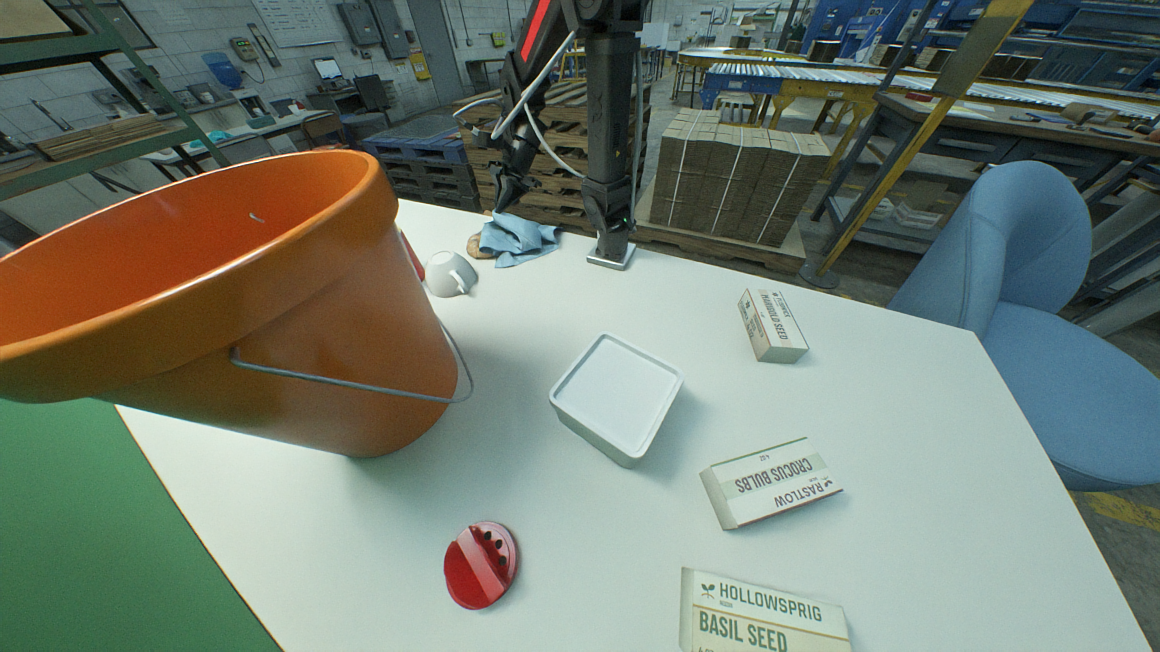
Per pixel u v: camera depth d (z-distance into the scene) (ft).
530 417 1.141
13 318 0.449
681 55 15.905
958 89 3.047
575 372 1.035
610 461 1.016
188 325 0.377
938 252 2.073
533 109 1.656
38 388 0.326
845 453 0.990
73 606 0.471
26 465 0.655
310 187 0.885
